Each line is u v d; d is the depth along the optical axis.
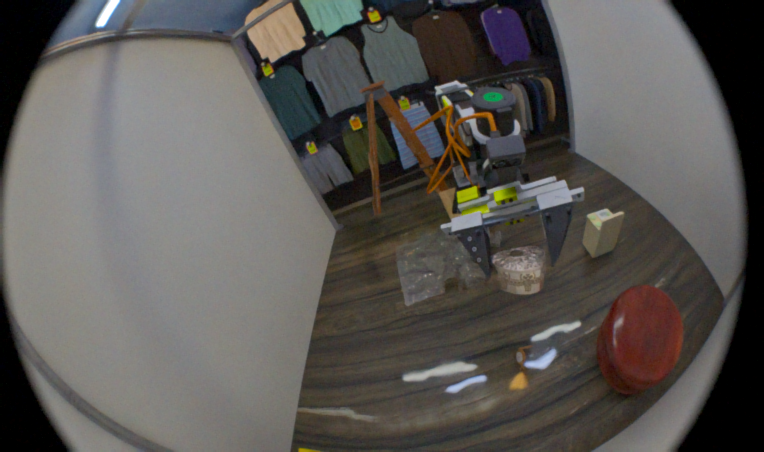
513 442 0.231
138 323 0.204
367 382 0.457
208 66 0.459
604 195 0.522
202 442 0.194
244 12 1.309
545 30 1.236
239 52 0.594
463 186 0.775
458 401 0.347
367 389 0.442
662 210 0.313
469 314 0.494
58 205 0.092
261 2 1.166
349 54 1.636
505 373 0.348
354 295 0.703
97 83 0.129
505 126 0.245
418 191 2.746
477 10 1.473
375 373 0.470
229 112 0.546
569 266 0.443
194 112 0.410
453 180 2.620
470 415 0.314
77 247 0.126
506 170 0.240
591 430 0.156
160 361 0.213
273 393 0.407
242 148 0.582
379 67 1.714
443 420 0.327
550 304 0.406
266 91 1.811
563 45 0.490
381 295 0.659
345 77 1.764
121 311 0.181
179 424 0.180
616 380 0.179
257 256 0.539
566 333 0.336
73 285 0.107
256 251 0.541
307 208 0.877
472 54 1.570
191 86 0.398
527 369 0.330
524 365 0.340
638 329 0.185
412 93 2.086
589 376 0.240
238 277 0.456
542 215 0.215
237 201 0.520
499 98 0.231
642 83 0.225
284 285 0.605
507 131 0.252
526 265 0.209
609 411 0.157
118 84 0.184
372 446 0.326
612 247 0.383
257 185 0.616
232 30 1.292
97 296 0.146
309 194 0.929
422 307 0.569
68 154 0.104
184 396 0.221
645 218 0.362
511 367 0.351
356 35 1.749
